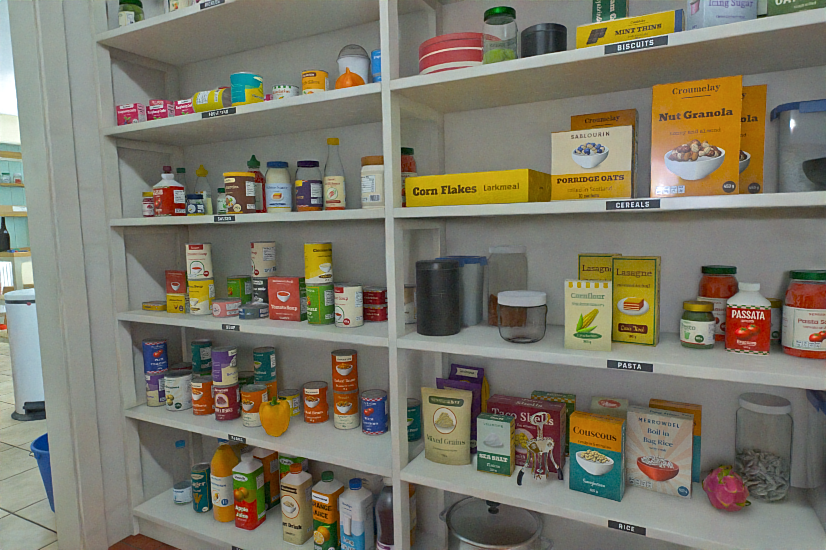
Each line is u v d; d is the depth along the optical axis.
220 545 1.566
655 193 0.953
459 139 1.414
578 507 1.073
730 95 0.894
